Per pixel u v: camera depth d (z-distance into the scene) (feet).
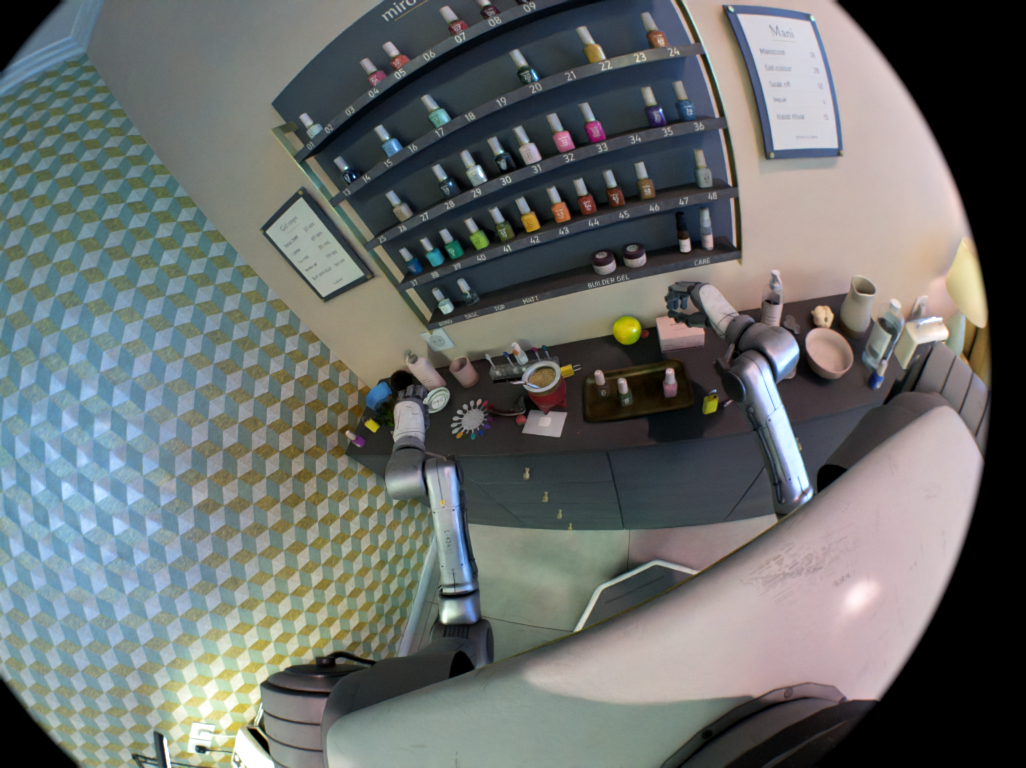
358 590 3.498
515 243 1.878
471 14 0.956
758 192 1.204
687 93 0.953
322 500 3.418
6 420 0.726
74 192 1.175
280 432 3.141
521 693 0.199
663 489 2.311
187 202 2.327
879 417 0.186
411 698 0.240
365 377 4.207
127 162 1.619
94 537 1.258
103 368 1.637
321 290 3.006
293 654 2.446
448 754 0.165
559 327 2.713
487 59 1.181
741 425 1.467
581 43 0.961
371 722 0.221
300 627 2.664
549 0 0.689
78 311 1.421
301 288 3.135
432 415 3.121
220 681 1.624
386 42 1.158
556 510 3.286
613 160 1.471
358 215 2.250
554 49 1.038
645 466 2.061
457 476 1.764
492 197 1.911
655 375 2.074
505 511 3.732
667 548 3.179
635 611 0.225
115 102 1.205
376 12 0.983
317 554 3.170
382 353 3.686
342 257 2.614
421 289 2.718
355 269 2.694
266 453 2.951
